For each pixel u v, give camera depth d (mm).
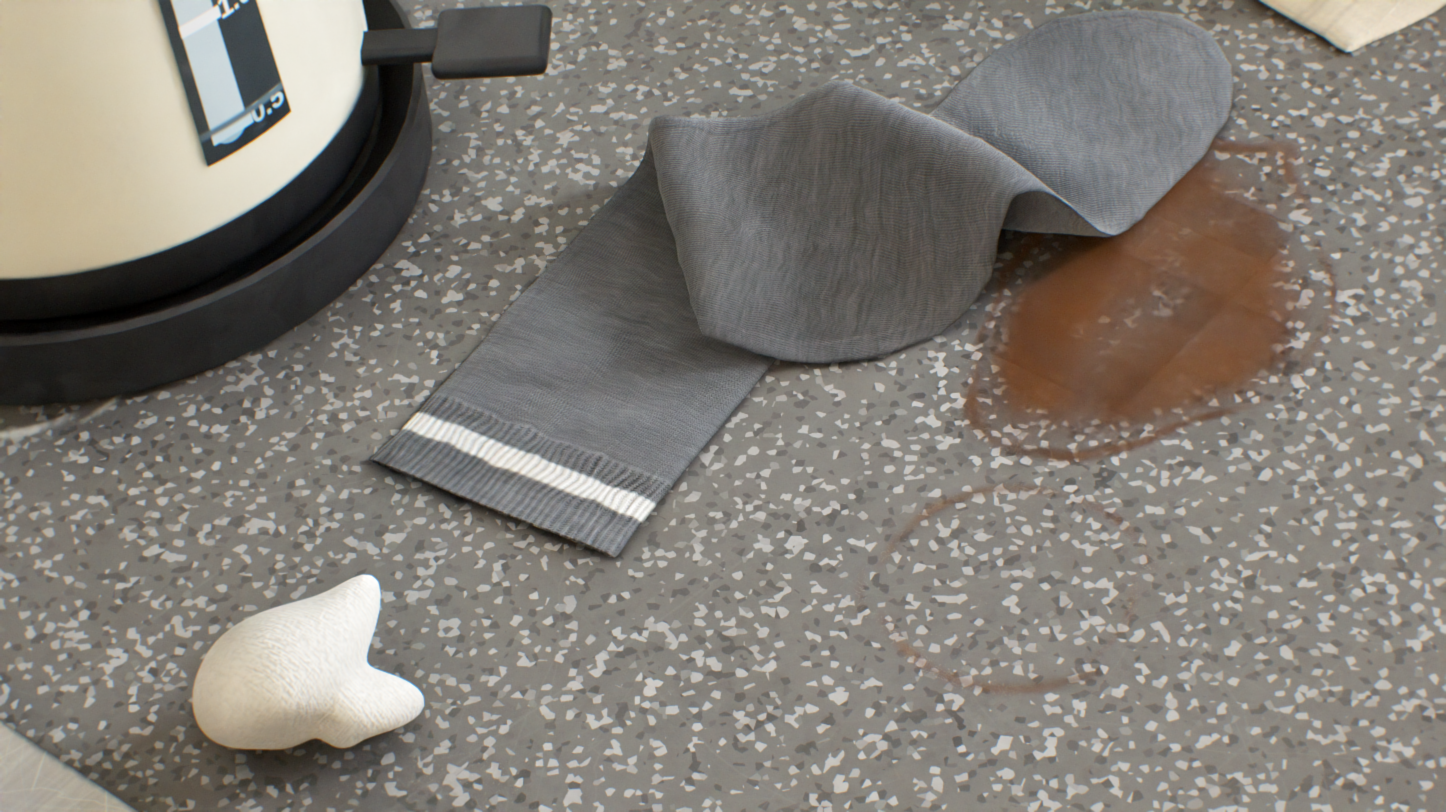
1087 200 829
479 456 781
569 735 719
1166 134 845
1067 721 710
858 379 793
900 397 787
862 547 753
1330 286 802
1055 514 755
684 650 734
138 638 750
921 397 787
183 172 788
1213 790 693
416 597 753
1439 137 840
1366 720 704
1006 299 809
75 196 780
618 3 909
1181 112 851
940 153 806
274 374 811
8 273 794
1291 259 811
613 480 772
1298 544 742
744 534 759
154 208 789
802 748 711
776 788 703
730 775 707
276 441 794
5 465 795
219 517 777
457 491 773
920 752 707
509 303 823
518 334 810
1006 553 748
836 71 880
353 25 830
